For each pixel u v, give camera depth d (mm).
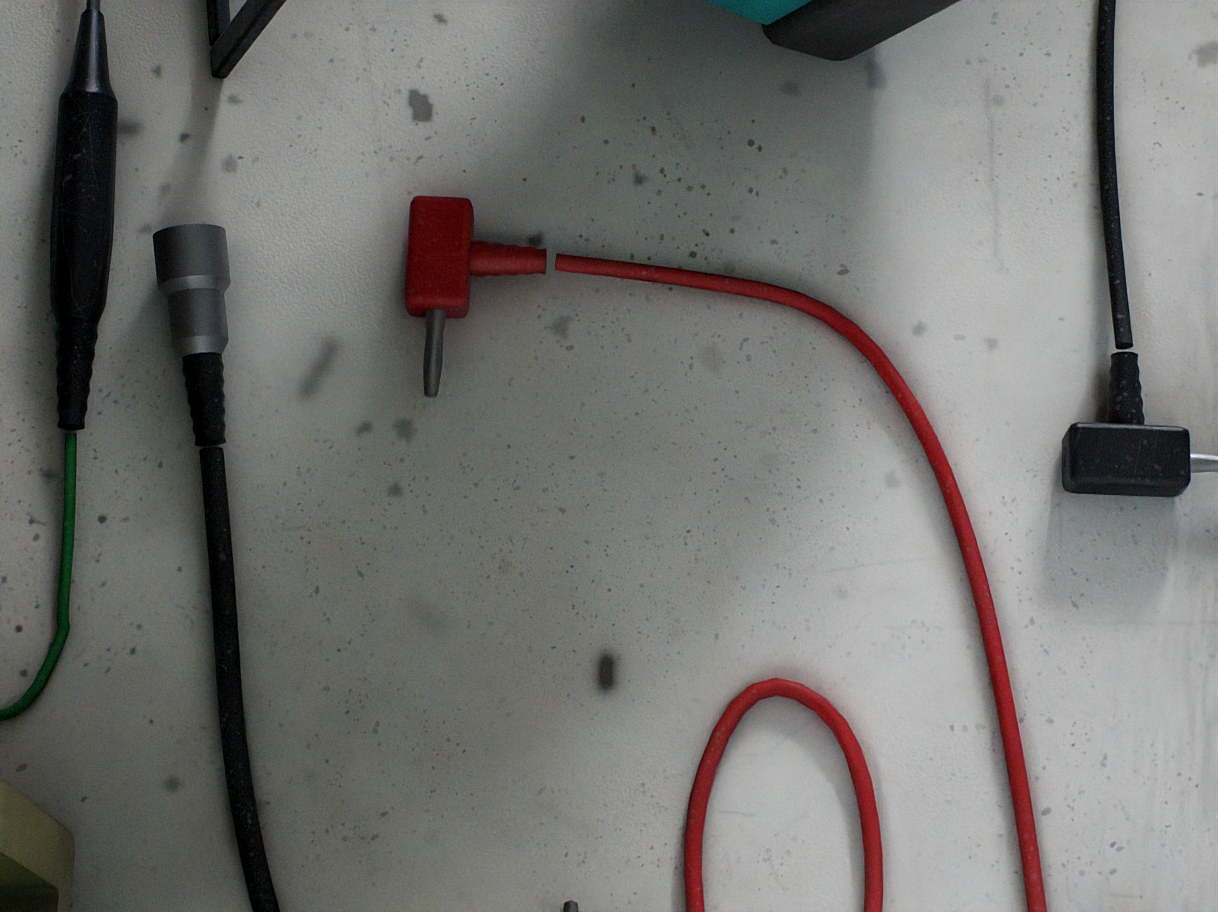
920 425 548
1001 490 548
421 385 554
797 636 539
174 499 548
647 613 541
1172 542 545
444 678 537
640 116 571
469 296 557
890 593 542
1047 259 562
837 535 545
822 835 528
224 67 567
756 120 571
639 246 563
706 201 565
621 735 534
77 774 532
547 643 539
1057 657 538
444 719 535
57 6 578
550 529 546
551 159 568
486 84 573
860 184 566
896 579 542
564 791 531
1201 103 571
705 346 556
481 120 571
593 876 526
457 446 551
